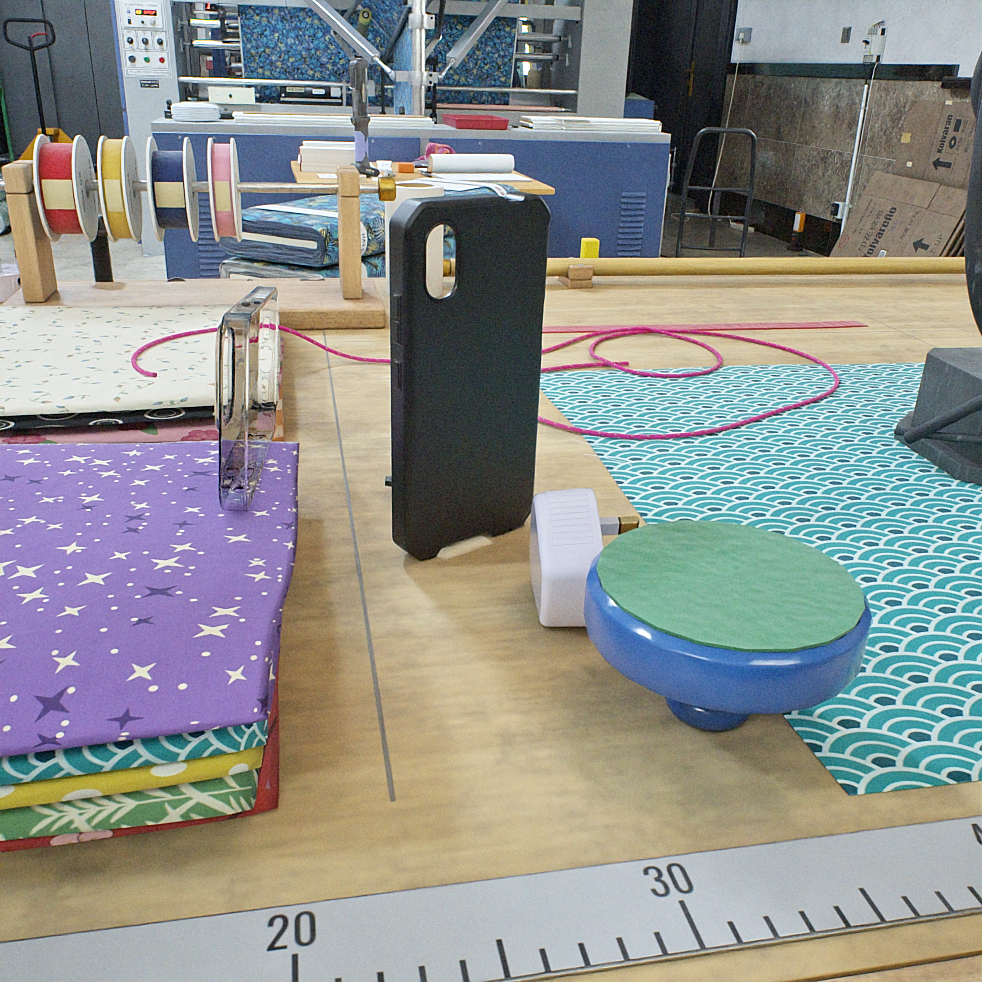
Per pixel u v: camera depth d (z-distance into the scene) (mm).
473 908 246
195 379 532
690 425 594
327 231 1543
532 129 3753
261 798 280
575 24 5259
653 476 517
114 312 690
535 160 3698
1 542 334
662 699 334
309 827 273
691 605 289
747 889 255
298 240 1577
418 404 388
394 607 384
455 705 327
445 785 290
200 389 523
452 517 422
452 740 310
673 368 707
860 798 291
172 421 531
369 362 697
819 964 236
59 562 321
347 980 226
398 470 402
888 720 326
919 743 316
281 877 256
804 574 309
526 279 403
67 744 239
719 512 477
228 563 327
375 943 236
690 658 271
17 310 683
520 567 419
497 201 379
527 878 256
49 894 248
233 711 248
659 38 8762
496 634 369
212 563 326
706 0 7753
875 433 592
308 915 243
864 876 261
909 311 912
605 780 295
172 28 4770
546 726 318
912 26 4986
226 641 275
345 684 336
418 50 3754
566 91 5277
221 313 702
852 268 1022
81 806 261
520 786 291
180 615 288
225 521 363
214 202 739
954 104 4636
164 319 679
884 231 4882
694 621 280
